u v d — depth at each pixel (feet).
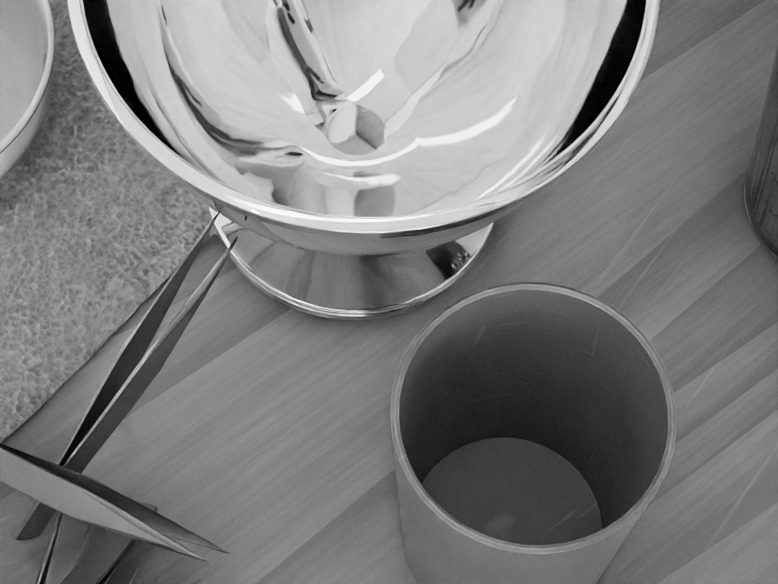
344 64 2.061
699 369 2.075
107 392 1.891
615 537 1.697
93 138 2.162
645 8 1.759
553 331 1.816
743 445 2.042
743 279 2.117
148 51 1.917
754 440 2.044
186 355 2.071
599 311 1.753
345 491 2.015
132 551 1.985
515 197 1.680
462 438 2.004
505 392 1.935
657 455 1.734
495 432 2.014
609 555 1.783
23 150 2.051
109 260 2.103
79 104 2.178
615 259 2.124
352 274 2.081
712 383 2.069
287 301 2.083
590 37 1.902
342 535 1.996
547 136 1.914
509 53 2.000
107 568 1.874
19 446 2.027
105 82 1.707
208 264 2.113
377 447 2.034
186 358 2.069
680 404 2.059
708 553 1.995
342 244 1.737
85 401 2.048
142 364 1.847
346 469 2.024
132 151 2.156
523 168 1.911
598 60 1.876
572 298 1.755
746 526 2.007
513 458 2.018
